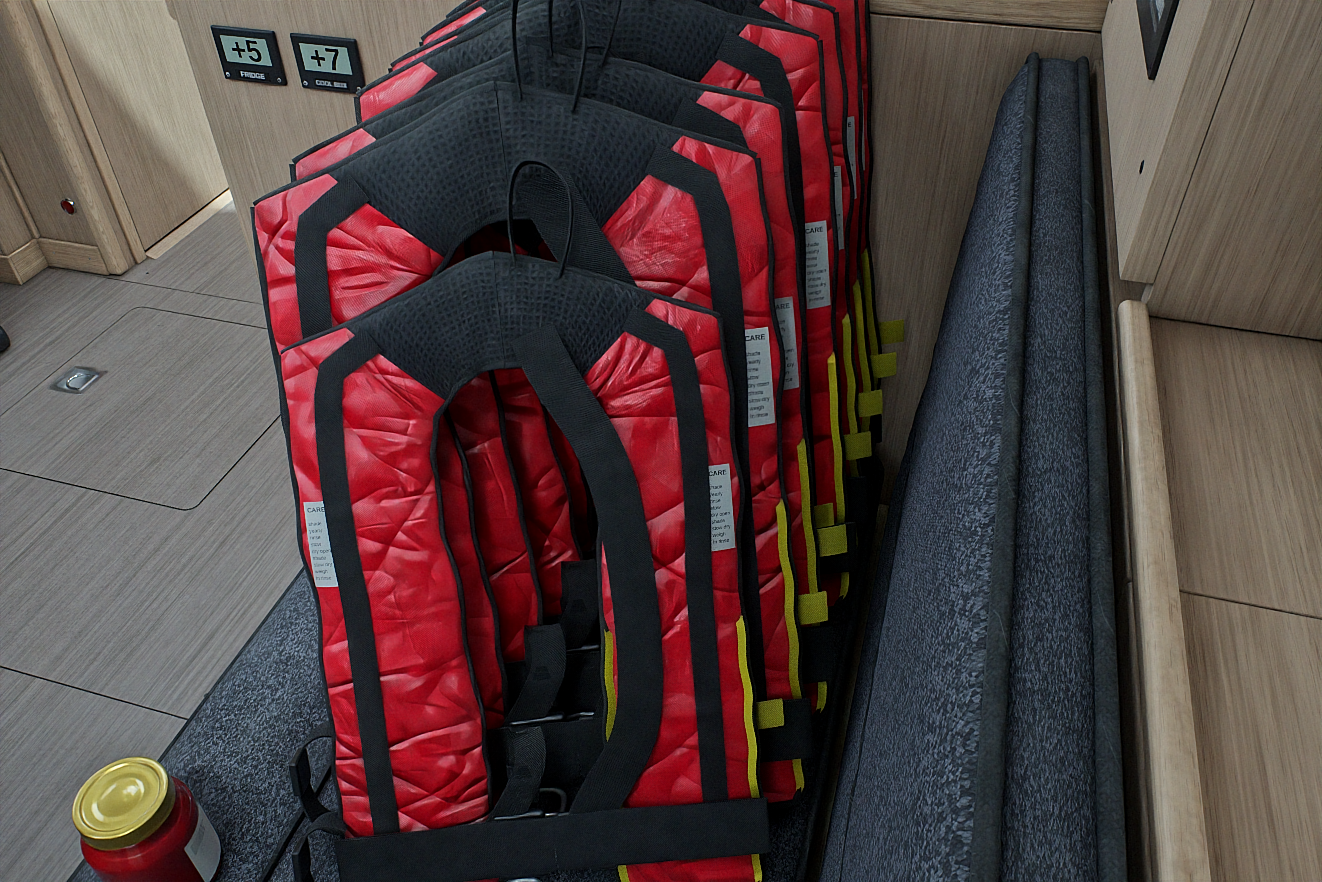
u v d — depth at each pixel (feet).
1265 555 1.317
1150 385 1.515
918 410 3.179
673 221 2.186
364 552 2.175
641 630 2.208
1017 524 1.327
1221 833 1.033
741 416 2.265
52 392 6.308
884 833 1.315
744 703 2.262
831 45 2.489
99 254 7.223
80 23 6.603
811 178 2.483
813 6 2.459
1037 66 2.474
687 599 2.210
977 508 1.395
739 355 2.239
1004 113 2.501
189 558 5.232
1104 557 1.261
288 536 5.341
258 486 5.635
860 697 2.425
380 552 2.178
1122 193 1.825
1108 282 1.823
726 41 2.366
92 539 5.345
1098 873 0.973
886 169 2.977
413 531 2.181
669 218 2.185
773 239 2.318
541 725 2.393
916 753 1.230
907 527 2.097
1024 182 2.018
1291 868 1.004
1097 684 1.126
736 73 2.394
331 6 3.166
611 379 2.154
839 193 2.623
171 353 6.604
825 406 2.698
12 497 5.597
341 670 2.211
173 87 7.478
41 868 3.992
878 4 2.697
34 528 5.413
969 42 2.691
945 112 2.824
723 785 2.264
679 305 2.152
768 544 2.340
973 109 2.797
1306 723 1.128
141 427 6.038
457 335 2.132
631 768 2.249
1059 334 1.632
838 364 2.661
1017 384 1.527
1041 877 0.966
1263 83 1.452
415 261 2.194
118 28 6.903
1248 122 1.490
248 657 2.919
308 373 2.127
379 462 2.155
